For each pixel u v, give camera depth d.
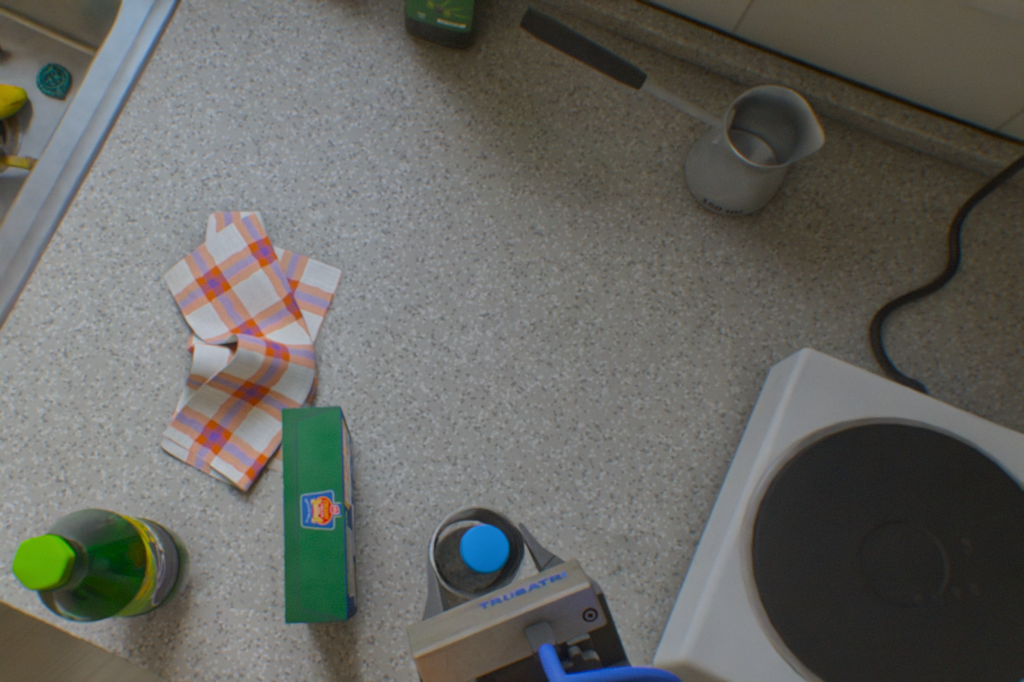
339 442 0.600
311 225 0.763
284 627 0.705
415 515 0.720
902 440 0.651
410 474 0.726
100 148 0.773
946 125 0.755
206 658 0.701
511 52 0.791
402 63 0.789
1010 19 0.655
